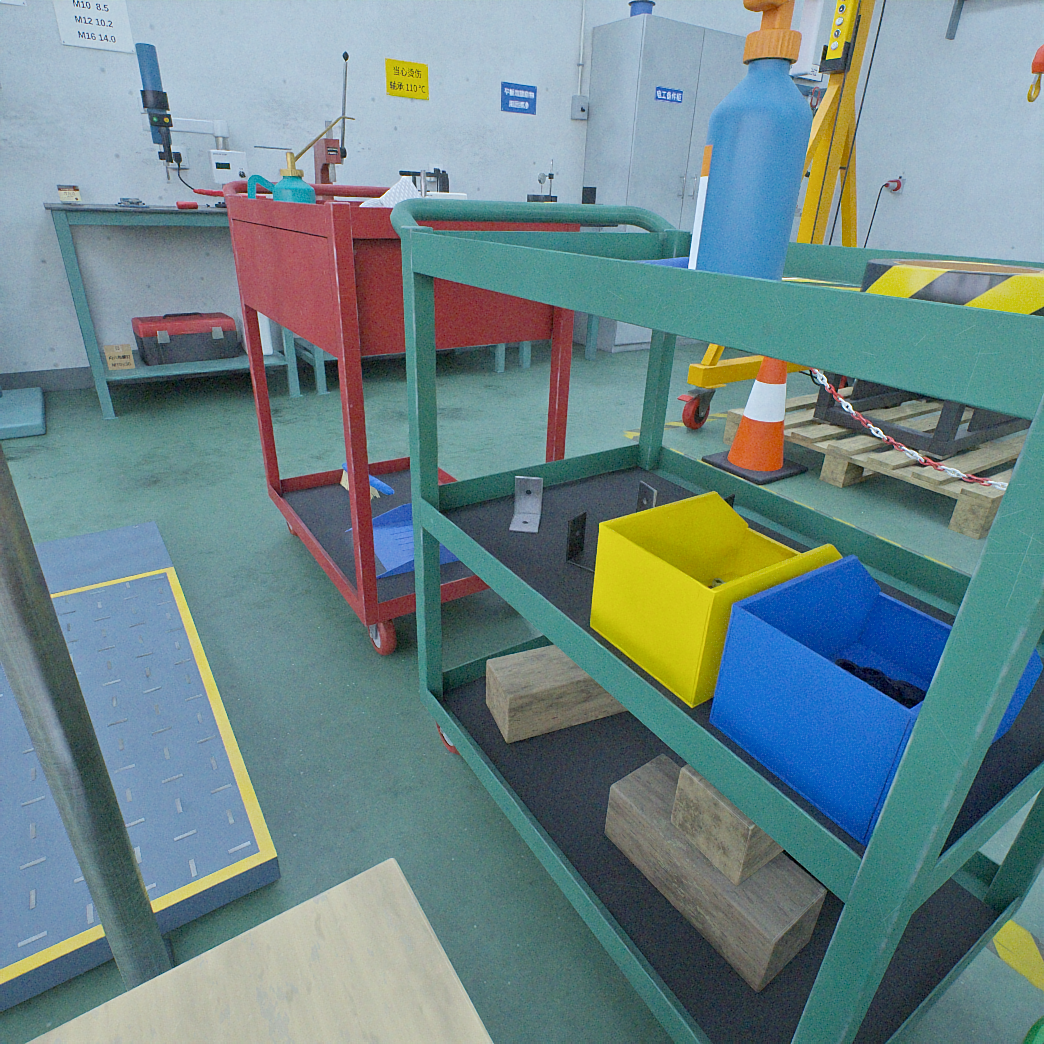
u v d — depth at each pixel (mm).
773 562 777
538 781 945
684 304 447
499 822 1036
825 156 2690
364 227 989
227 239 3235
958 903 800
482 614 1552
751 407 2376
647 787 830
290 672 1341
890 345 339
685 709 601
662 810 799
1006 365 299
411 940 258
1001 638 324
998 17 4398
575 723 1044
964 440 2268
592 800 918
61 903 824
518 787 934
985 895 801
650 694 570
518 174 3936
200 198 3109
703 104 3927
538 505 952
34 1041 223
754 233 478
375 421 2839
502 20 3550
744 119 452
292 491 1826
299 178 1425
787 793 519
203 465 2322
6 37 2563
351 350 1049
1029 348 290
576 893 768
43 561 1636
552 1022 787
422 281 790
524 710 990
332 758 1141
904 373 337
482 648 1435
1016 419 2483
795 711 504
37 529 1853
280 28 3028
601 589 681
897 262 419
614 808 835
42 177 2776
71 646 1281
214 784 997
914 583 817
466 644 1446
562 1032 777
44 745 470
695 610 571
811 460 2589
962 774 357
